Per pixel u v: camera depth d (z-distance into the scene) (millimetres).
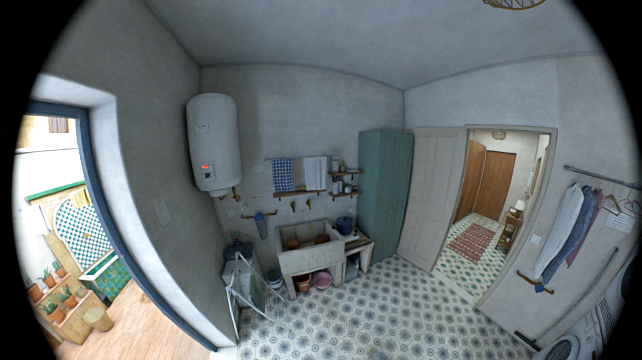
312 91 1345
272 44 817
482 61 621
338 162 1609
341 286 1713
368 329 1121
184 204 798
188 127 740
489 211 2961
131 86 249
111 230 290
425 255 1763
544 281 313
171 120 620
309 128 1472
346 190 1763
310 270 1377
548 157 421
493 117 793
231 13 411
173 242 612
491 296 862
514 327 517
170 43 378
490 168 2810
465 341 717
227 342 818
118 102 211
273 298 1503
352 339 1035
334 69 1324
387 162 1507
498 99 689
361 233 1912
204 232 1035
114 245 297
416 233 1873
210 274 955
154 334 621
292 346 964
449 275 1592
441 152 1382
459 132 1139
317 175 1387
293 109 1345
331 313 1338
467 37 464
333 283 1768
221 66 917
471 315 941
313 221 1821
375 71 1314
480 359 494
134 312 693
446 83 1122
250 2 374
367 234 1848
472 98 922
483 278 1339
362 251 1885
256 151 1346
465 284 1362
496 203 2738
